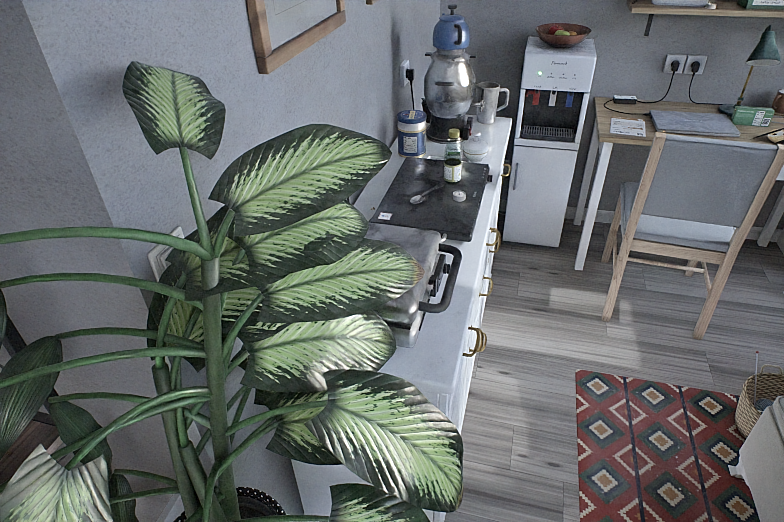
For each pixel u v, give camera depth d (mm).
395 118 2067
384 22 1753
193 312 757
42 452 556
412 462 741
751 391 1943
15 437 609
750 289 2554
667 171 1920
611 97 2672
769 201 2770
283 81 1109
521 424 1957
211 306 622
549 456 1846
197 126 589
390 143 2044
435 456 779
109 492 867
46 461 556
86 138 633
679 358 2203
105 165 668
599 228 3028
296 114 1192
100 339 870
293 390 741
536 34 2591
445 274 1339
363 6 1530
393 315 1058
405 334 1085
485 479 1782
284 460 1406
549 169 2594
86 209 691
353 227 709
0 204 731
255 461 1228
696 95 2563
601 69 2607
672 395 2042
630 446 1865
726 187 1886
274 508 941
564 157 2538
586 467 1803
